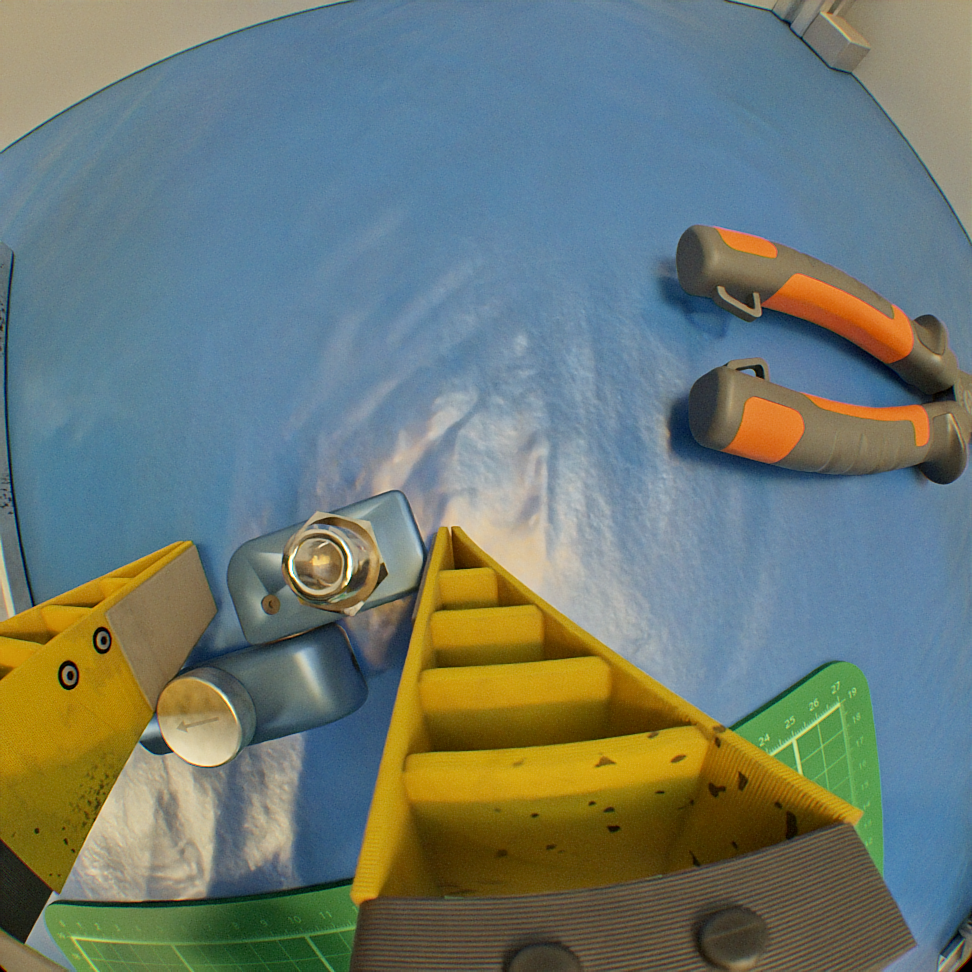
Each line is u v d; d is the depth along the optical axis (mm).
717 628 119
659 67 155
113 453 111
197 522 111
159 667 77
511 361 125
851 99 175
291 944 90
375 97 137
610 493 122
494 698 50
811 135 160
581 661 50
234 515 112
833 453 108
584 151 140
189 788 99
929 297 151
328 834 101
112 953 79
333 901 94
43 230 119
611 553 119
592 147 141
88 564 105
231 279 122
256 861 97
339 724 106
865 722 115
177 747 72
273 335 120
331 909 94
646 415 126
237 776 101
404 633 112
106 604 67
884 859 110
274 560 89
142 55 127
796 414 104
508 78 144
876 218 155
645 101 149
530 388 124
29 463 107
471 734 52
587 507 121
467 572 75
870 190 158
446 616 62
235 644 107
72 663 56
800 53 177
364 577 80
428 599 67
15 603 92
